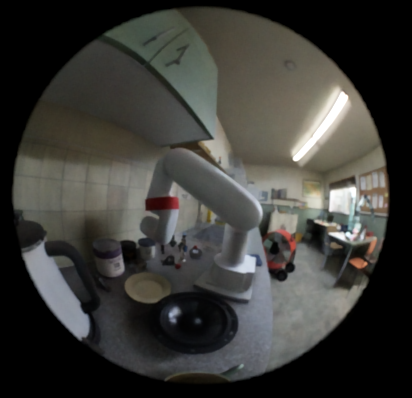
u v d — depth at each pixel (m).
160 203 0.348
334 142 1.038
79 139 0.223
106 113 0.259
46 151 0.102
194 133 0.462
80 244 0.244
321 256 1.534
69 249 0.080
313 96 0.543
